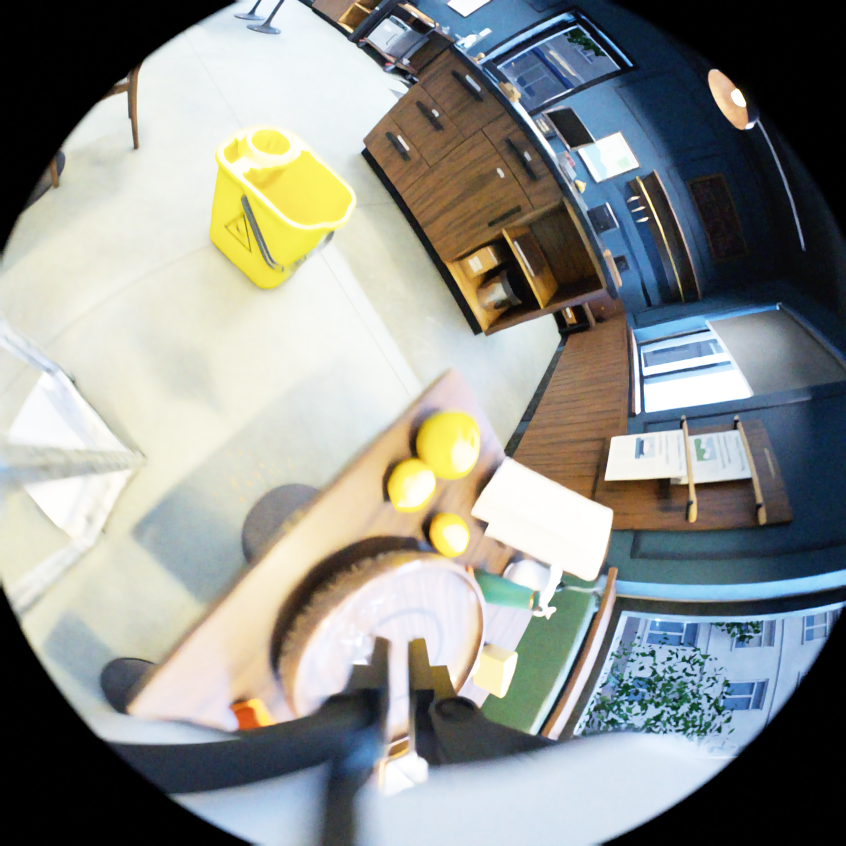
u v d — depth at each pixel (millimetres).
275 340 955
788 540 351
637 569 745
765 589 348
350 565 303
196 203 695
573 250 1463
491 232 1255
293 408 986
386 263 1368
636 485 1019
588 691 570
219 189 537
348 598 224
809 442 438
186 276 709
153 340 636
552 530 398
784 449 546
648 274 2218
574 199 911
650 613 671
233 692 169
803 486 391
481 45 1242
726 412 917
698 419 1035
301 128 1012
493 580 403
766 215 868
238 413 843
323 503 294
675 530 748
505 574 504
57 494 259
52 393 292
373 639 81
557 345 2913
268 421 915
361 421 1181
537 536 411
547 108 1601
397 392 1329
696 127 834
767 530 447
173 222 640
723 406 959
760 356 984
